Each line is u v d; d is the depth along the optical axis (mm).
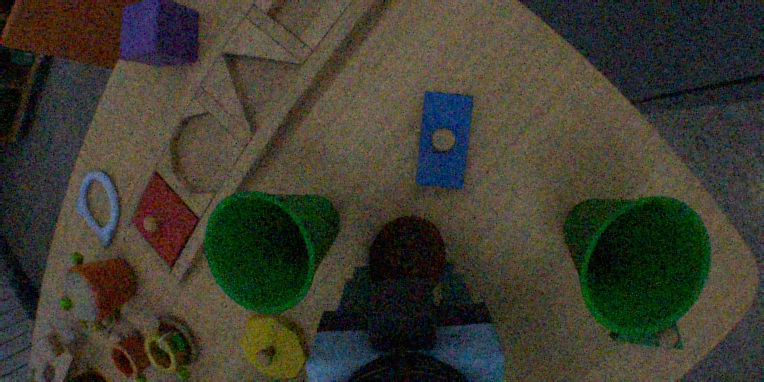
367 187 309
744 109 741
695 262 168
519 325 297
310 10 288
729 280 243
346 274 327
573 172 267
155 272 389
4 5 987
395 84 289
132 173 373
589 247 176
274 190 330
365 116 299
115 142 373
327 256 329
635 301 199
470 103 265
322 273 333
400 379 131
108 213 395
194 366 401
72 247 429
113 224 383
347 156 308
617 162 256
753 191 767
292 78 302
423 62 280
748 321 817
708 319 252
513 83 267
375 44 287
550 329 291
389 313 158
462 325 176
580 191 267
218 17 316
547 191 274
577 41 737
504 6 257
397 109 292
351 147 306
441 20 271
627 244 243
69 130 1338
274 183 329
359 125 301
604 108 252
